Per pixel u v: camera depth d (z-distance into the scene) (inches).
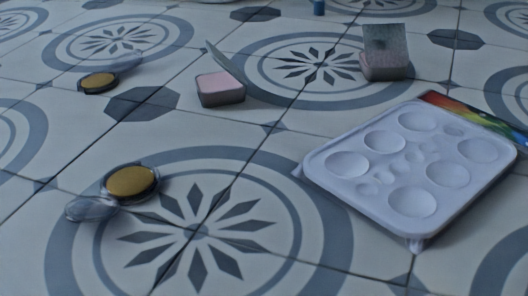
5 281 16.02
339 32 35.34
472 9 40.13
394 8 40.04
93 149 23.23
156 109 26.37
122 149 23.16
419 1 41.79
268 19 38.11
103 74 29.77
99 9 42.77
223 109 26.13
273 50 32.73
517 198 19.15
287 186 20.46
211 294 15.73
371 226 18.25
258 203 19.60
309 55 31.86
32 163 22.34
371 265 16.60
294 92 27.53
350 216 18.77
